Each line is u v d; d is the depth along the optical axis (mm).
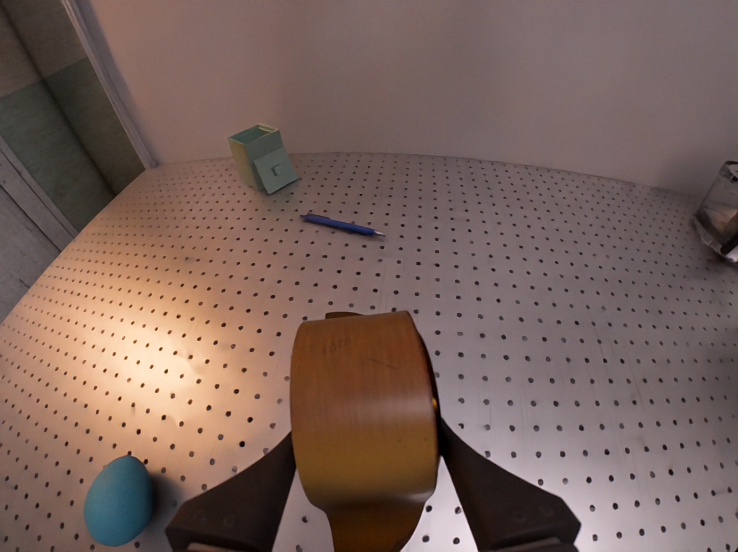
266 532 74
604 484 184
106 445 227
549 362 270
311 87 491
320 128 558
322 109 525
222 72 477
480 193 472
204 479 214
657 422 210
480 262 369
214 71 476
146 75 481
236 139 488
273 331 319
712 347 245
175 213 498
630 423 214
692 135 380
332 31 407
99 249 450
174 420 250
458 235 405
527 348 284
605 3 284
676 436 194
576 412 232
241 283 369
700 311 281
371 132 550
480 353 286
